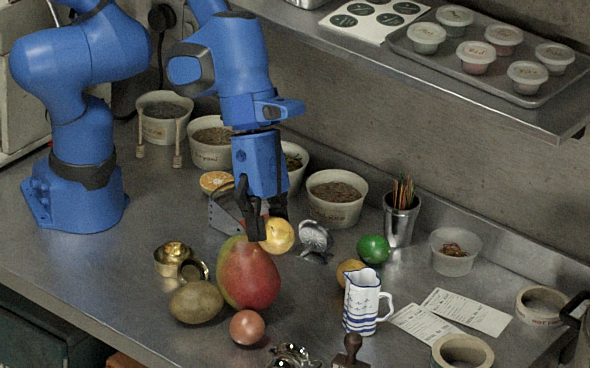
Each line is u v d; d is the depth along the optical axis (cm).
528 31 263.4
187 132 306.5
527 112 240.2
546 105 242.4
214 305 264.8
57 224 287.4
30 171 303.7
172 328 265.7
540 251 279.6
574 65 253.5
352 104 295.0
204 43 247.0
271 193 247.2
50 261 279.6
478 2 267.3
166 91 319.6
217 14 245.7
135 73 276.9
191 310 263.3
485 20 262.4
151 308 270.0
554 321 271.4
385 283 280.2
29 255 280.7
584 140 265.5
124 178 303.7
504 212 282.9
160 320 267.3
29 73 267.0
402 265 285.1
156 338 263.2
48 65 267.3
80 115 274.7
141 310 269.3
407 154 291.6
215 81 246.8
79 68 269.6
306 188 292.2
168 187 302.0
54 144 281.8
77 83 271.3
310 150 304.8
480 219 285.2
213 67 246.1
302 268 282.4
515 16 263.8
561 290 280.3
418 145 289.0
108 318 266.9
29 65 266.5
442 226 291.7
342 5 267.1
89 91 314.8
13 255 280.4
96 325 267.1
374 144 295.7
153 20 309.0
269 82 247.1
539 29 261.9
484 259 288.3
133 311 268.9
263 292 263.3
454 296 277.9
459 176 285.9
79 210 285.5
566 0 256.3
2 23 286.6
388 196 288.9
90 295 272.0
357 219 295.2
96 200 285.5
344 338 255.3
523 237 280.9
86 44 269.9
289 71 301.6
